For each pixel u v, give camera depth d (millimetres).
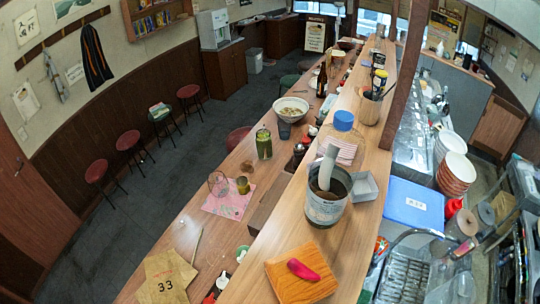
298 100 1281
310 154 746
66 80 1167
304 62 2591
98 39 1258
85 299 1120
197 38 2449
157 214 1792
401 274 633
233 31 3016
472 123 1860
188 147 2397
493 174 1852
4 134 673
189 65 2536
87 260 1391
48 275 1155
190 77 2636
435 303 535
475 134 1910
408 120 1028
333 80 1631
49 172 1215
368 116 815
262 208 780
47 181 1202
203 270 697
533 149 1123
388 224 692
